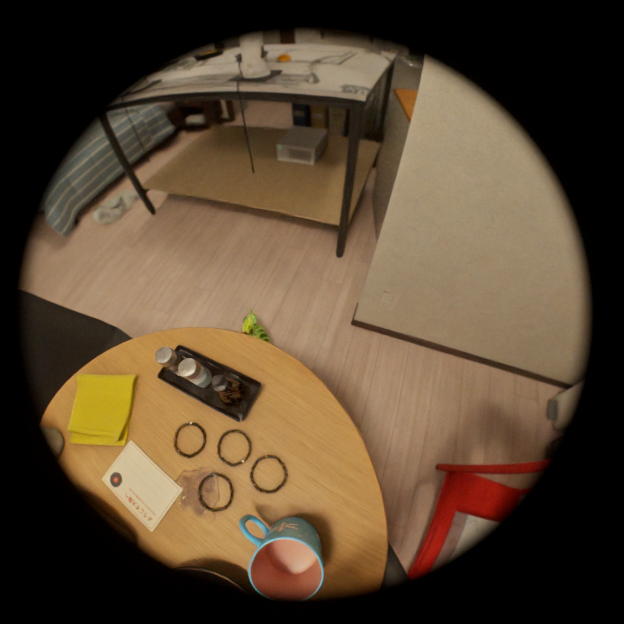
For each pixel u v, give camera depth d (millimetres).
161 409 486
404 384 1206
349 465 431
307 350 1308
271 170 1755
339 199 1562
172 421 474
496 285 806
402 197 680
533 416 1089
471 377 1208
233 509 398
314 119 2200
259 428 467
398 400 1169
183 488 414
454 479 865
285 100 932
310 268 1585
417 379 1216
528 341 972
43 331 650
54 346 696
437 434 1084
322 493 410
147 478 419
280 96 931
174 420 475
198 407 488
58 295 1546
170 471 428
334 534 376
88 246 1776
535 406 1112
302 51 1317
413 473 1009
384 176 1496
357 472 425
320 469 429
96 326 765
